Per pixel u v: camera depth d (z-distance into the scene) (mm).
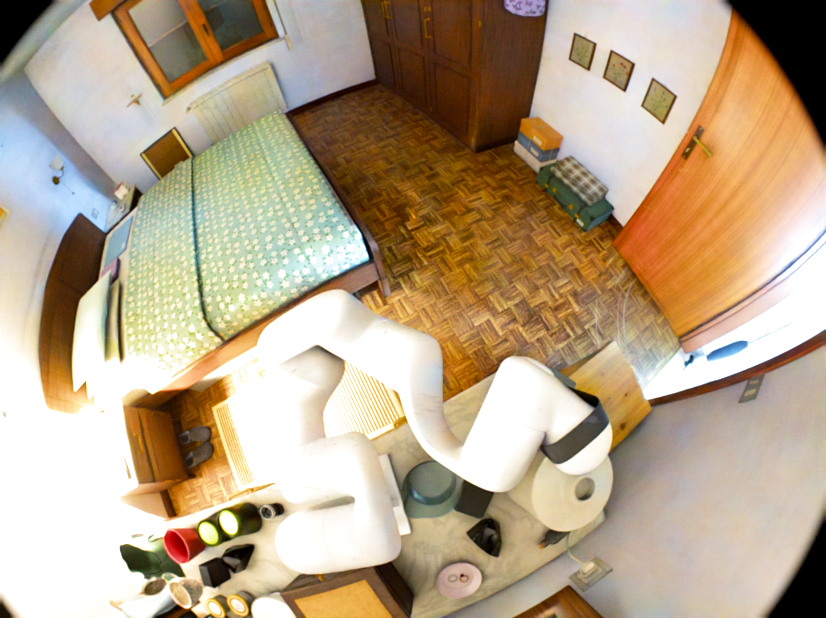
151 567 841
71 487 669
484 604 480
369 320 412
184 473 1358
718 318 988
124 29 702
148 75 1327
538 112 1729
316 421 445
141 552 865
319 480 364
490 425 265
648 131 986
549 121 1695
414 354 351
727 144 467
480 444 266
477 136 1877
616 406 871
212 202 1434
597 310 1545
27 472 469
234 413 1600
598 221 1656
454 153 2093
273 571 556
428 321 1652
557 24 944
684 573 178
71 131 1113
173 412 1654
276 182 1394
